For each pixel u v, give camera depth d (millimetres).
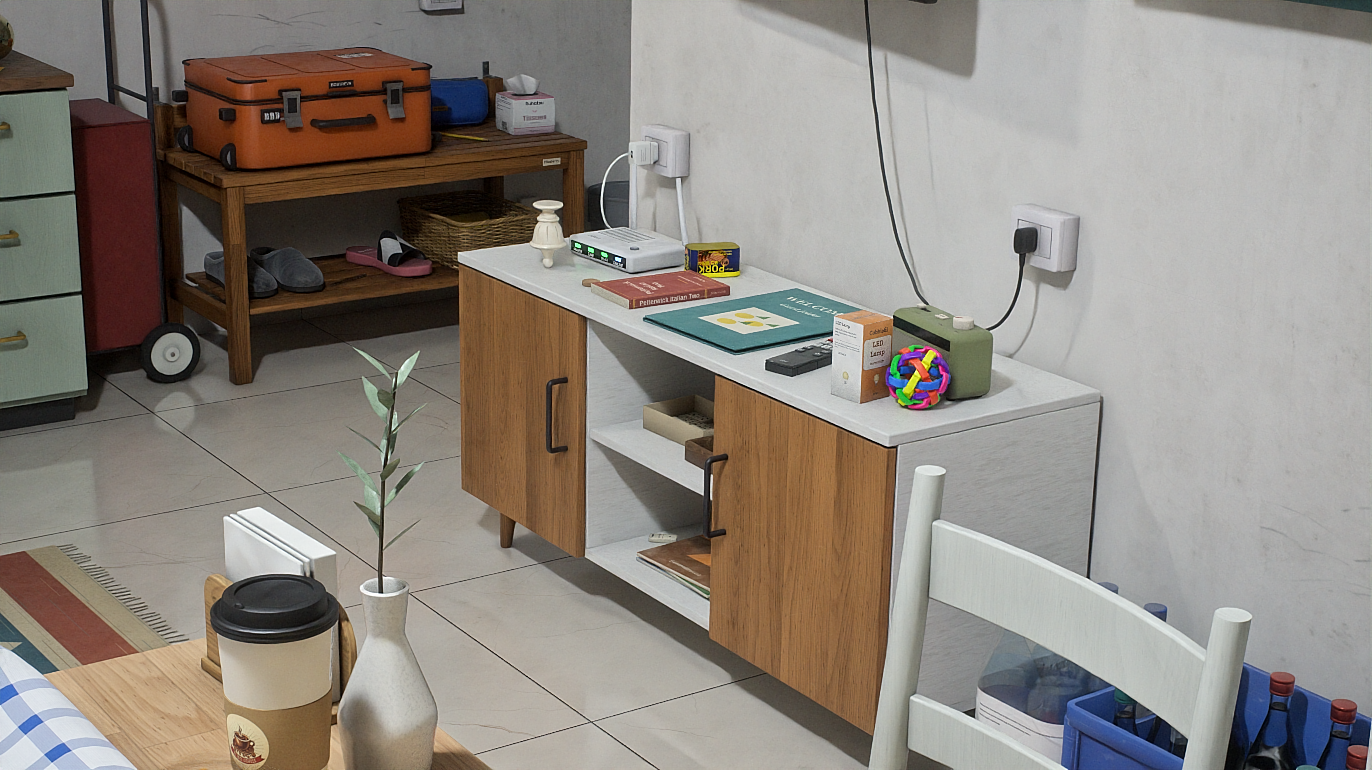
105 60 5034
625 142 5917
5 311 4477
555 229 3708
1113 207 3062
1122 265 3064
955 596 1809
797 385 3112
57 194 4502
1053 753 2886
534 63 5691
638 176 4070
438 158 5081
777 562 3166
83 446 4506
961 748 1812
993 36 3212
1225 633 1524
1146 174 3000
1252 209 2854
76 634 3585
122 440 4547
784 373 3156
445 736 1601
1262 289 2860
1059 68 3109
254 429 4634
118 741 1584
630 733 3284
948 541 1803
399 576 3862
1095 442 3141
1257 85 2816
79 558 3915
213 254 5173
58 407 4647
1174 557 3067
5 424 4590
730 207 3837
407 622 3667
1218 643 1528
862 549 2991
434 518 4143
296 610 1398
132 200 4786
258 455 4473
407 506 4203
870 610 2997
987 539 1774
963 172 3312
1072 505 3147
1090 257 3114
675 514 3751
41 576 3820
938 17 3306
